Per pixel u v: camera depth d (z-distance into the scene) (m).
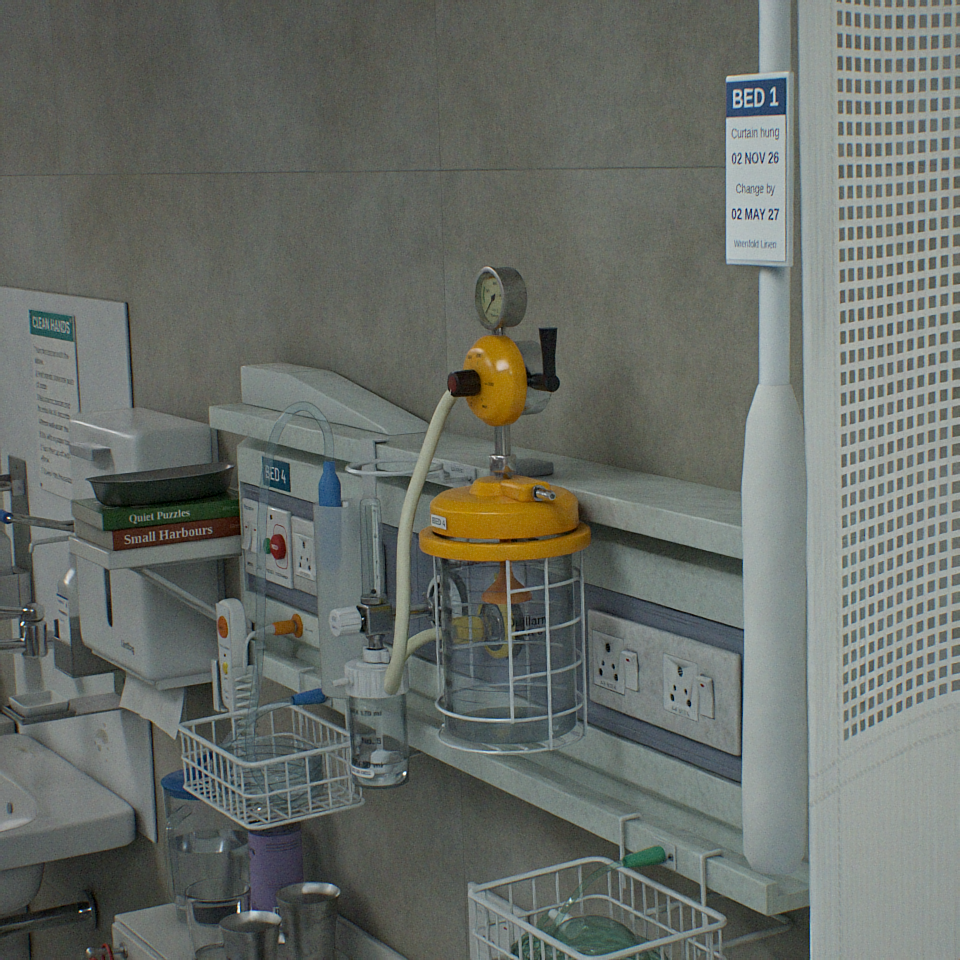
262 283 2.673
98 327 3.189
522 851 2.249
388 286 2.380
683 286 1.892
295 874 2.666
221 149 2.741
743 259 0.765
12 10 3.399
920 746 0.875
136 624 2.850
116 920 2.791
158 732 3.162
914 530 0.855
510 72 2.108
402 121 2.312
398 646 1.918
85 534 2.669
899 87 1.622
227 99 2.708
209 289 2.822
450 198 2.238
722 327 1.848
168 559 2.621
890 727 0.856
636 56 1.918
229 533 2.665
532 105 2.079
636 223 1.945
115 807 3.259
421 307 2.318
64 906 3.489
